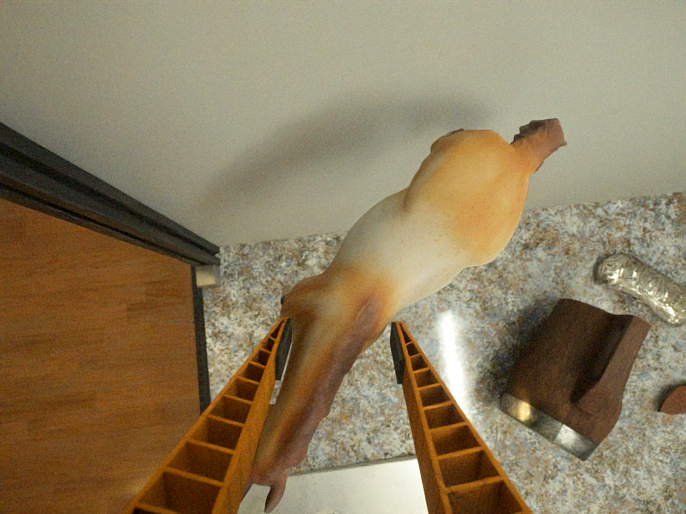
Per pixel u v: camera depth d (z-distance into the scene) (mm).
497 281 603
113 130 241
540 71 236
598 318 488
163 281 1287
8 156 227
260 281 592
